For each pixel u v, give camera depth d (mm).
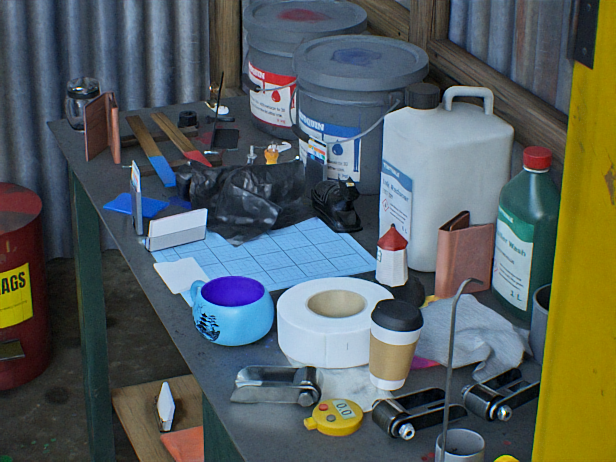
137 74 3596
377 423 1628
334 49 2274
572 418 1161
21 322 3102
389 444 1614
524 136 2135
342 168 2219
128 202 2202
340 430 1621
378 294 1825
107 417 2768
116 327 3416
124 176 2305
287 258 2034
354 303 1837
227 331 1782
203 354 1793
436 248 1983
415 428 1622
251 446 1607
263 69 2415
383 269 1896
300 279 1975
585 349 1124
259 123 2477
